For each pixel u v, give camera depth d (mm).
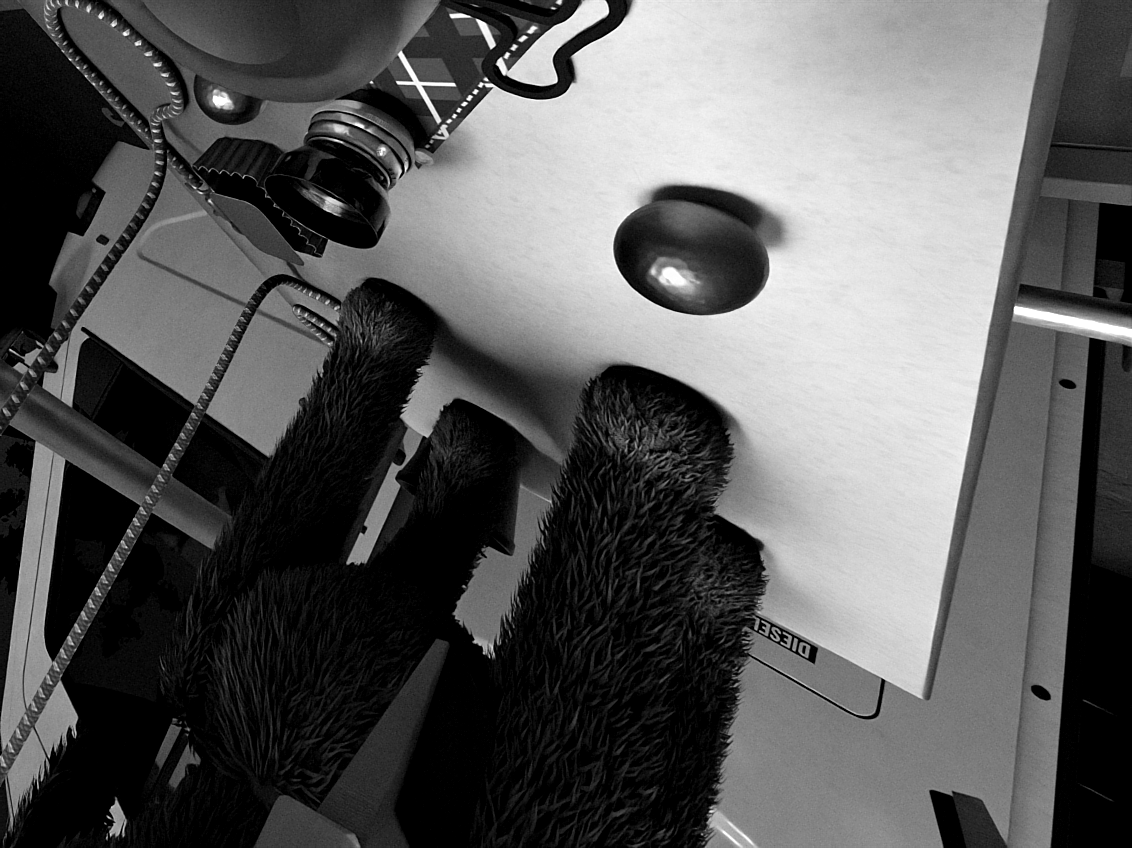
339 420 451
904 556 346
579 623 308
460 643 361
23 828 325
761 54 180
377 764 102
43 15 482
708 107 203
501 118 265
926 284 206
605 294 321
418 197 358
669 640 305
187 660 380
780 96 186
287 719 316
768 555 457
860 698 800
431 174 331
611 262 297
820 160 194
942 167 174
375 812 95
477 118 274
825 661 833
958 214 182
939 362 227
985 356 214
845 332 243
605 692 296
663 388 344
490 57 237
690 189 234
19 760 1438
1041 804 705
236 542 417
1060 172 819
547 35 219
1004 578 794
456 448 579
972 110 159
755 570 440
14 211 13936
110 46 451
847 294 228
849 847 740
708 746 407
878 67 164
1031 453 843
